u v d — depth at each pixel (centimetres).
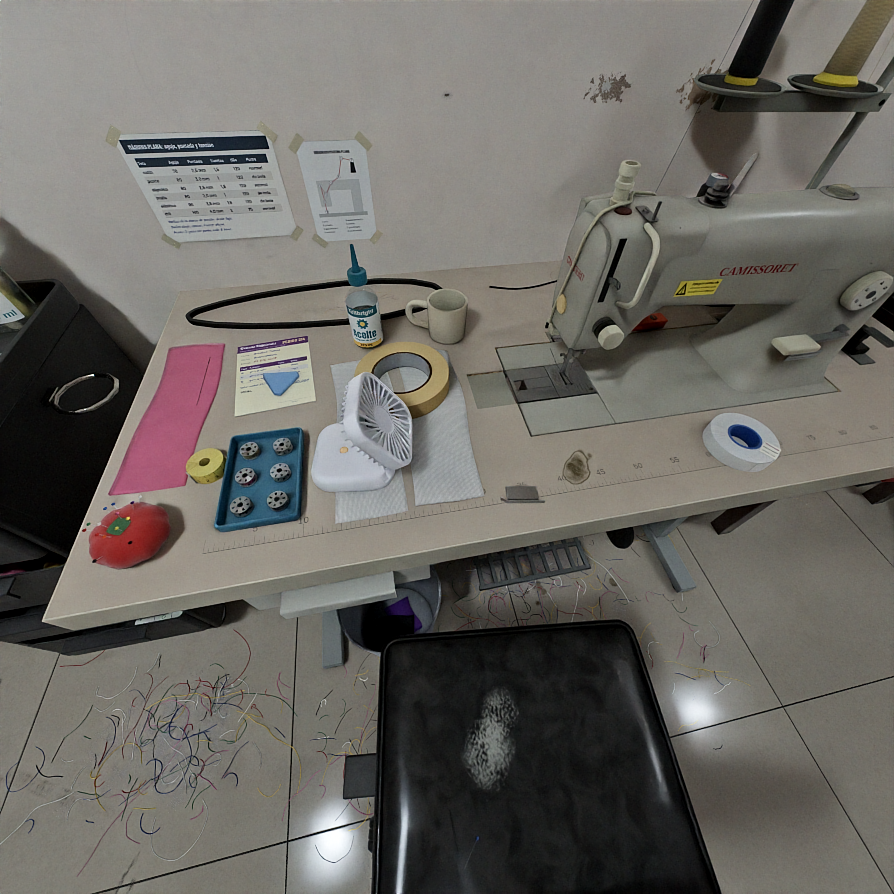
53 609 35.7
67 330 61.7
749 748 90.6
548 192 70.4
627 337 62.6
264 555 39.2
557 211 73.5
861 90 54.9
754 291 44.4
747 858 79.5
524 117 60.8
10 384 50.8
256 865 77.4
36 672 96.6
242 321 62.8
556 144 64.6
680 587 109.0
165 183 58.4
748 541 122.4
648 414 52.3
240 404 51.6
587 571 115.4
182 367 55.7
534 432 49.9
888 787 86.8
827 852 80.3
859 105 59.7
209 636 102.4
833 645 104.5
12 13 43.8
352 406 36.9
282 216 64.9
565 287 45.7
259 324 61.2
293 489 43.6
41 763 86.1
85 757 86.9
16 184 55.4
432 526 41.6
